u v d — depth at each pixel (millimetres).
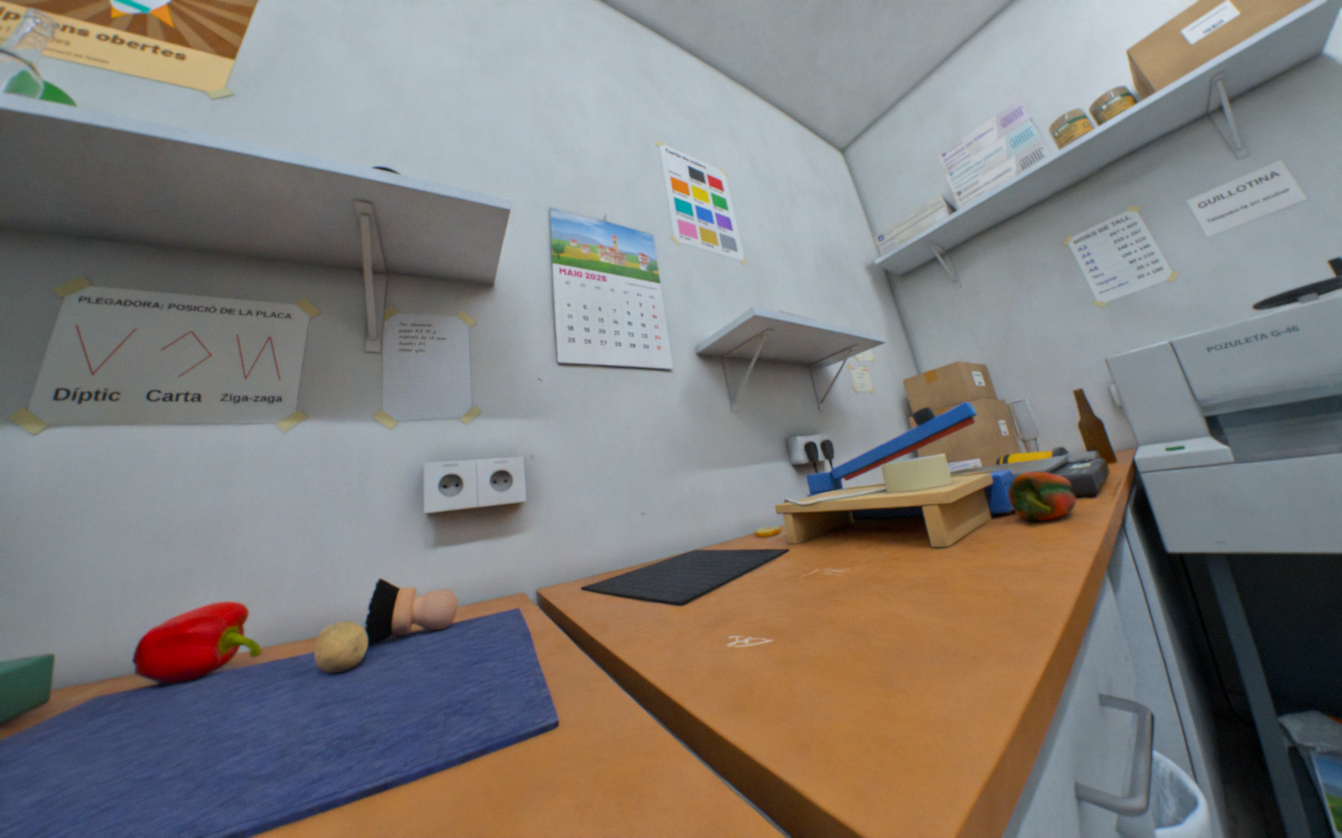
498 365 723
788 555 620
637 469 827
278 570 468
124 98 482
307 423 532
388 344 623
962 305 1627
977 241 1564
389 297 643
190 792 166
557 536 696
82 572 362
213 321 493
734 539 887
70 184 358
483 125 847
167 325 462
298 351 546
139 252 460
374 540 541
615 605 480
